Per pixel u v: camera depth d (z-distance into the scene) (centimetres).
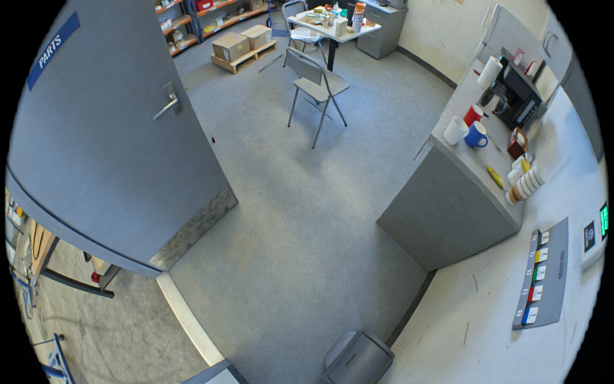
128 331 115.1
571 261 25.0
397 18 217.4
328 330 128.6
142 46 47.1
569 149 38.7
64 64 23.6
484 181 71.5
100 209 66.8
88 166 52.9
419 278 143.1
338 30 139.7
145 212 92.7
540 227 50.5
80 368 84.0
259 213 161.2
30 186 26.7
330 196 168.9
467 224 90.2
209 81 232.1
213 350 118.8
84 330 104.4
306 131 196.6
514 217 64.9
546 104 67.8
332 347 121.2
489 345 46.4
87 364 89.9
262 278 141.5
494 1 113.0
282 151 185.9
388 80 241.8
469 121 82.5
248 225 156.9
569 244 28.7
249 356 119.4
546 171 57.9
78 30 21.2
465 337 62.1
